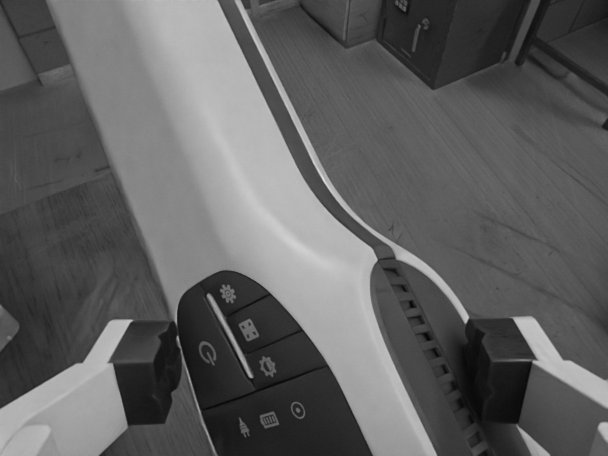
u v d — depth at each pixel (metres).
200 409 0.123
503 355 0.101
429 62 2.063
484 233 1.680
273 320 0.103
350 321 0.097
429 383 0.102
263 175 0.110
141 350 0.104
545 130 1.986
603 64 2.252
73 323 0.498
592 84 1.964
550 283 1.569
